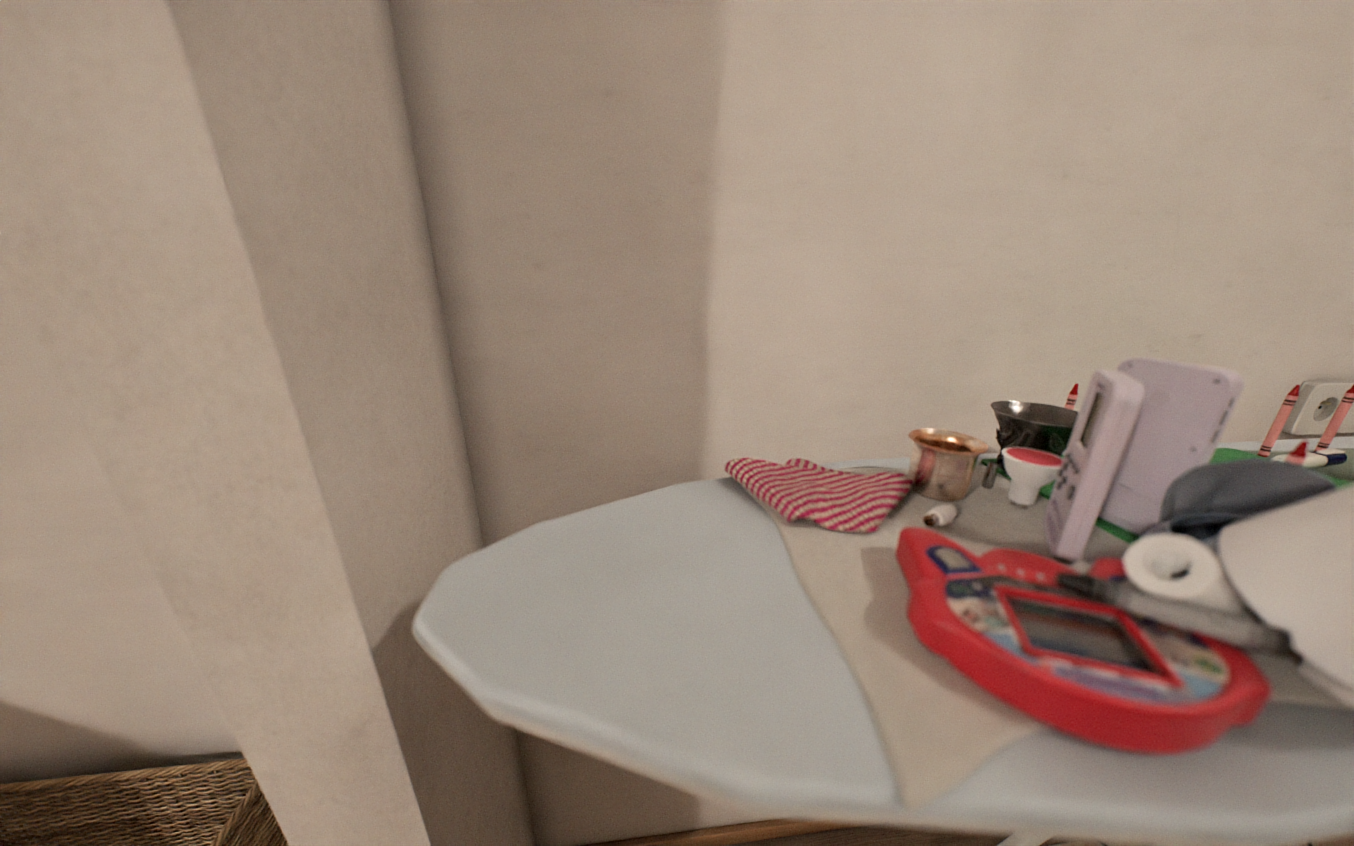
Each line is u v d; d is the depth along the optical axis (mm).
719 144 465
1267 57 497
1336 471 501
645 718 223
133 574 555
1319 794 192
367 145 357
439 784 444
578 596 307
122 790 623
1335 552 209
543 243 478
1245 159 534
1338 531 211
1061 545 336
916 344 568
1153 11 468
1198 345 617
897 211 509
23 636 566
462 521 527
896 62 457
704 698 234
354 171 338
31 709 605
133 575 555
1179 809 187
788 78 451
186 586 301
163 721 636
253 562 301
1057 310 574
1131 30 472
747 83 449
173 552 292
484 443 548
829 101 463
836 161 483
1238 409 664
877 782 196
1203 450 329
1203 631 230
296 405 271
